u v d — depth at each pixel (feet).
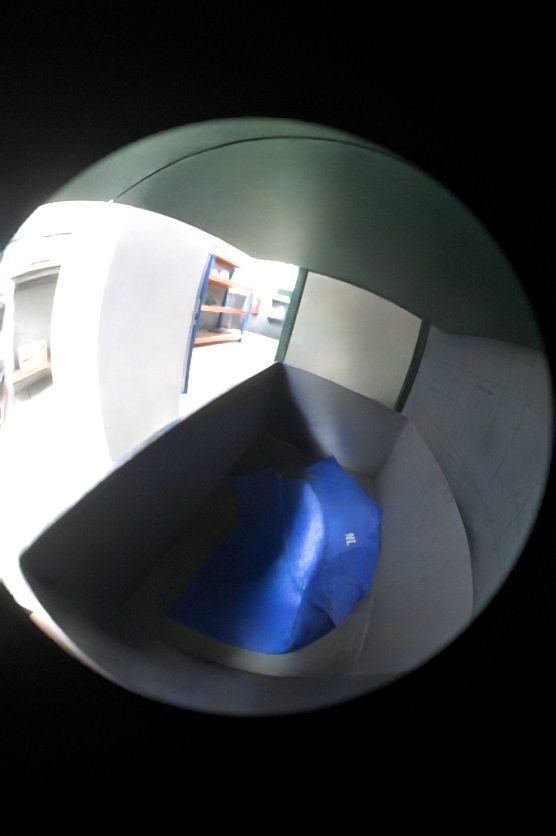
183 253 1.522
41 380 2.808
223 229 0.777
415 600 0.319
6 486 0.644
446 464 1.137
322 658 0.287
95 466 1.832
